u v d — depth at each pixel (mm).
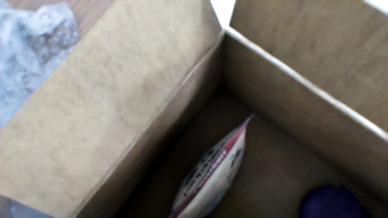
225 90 531
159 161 504
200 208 418
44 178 299
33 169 287
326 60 322
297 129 474
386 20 258
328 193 463
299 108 417
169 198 508
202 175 386
